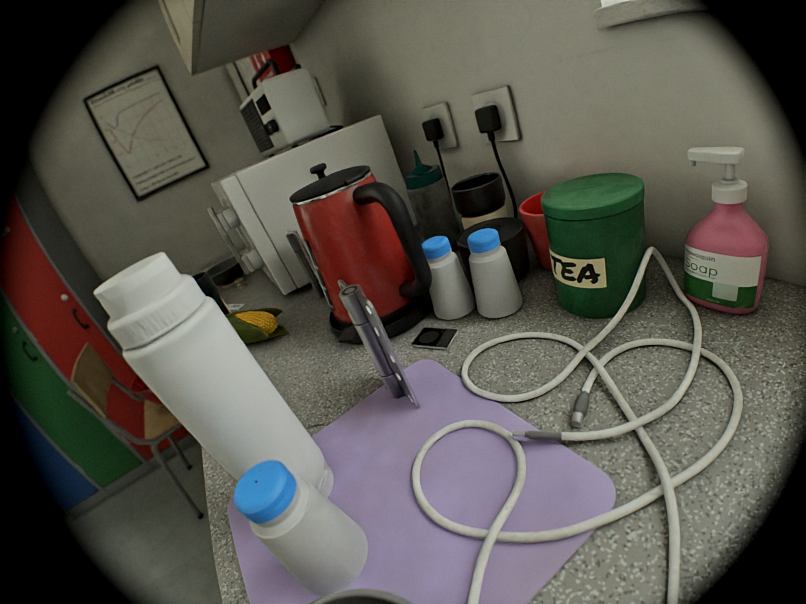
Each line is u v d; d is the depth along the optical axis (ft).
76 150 5.282
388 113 2.741
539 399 1.116
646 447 0.845
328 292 1.691
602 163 1.551
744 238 0.975
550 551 0.740
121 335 0.674
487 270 1.442
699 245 1.091
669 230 1.449
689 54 1.035
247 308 2.638
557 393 1.112
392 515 0.939
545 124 1.685
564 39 1.370
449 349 1.470
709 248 1.063
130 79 5.376
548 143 1.731
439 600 0.725
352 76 2.867
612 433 0.900
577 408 0.999
